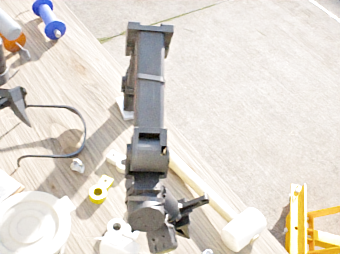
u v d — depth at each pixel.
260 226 0.956
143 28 0.758
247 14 3.191
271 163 2.268
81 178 1.027
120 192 1.018
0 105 0.787
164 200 0.708
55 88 1.210
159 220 0.697
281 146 2.360
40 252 0.787
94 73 1.275
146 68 0.741
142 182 0.709
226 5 3.228
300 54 2.958
